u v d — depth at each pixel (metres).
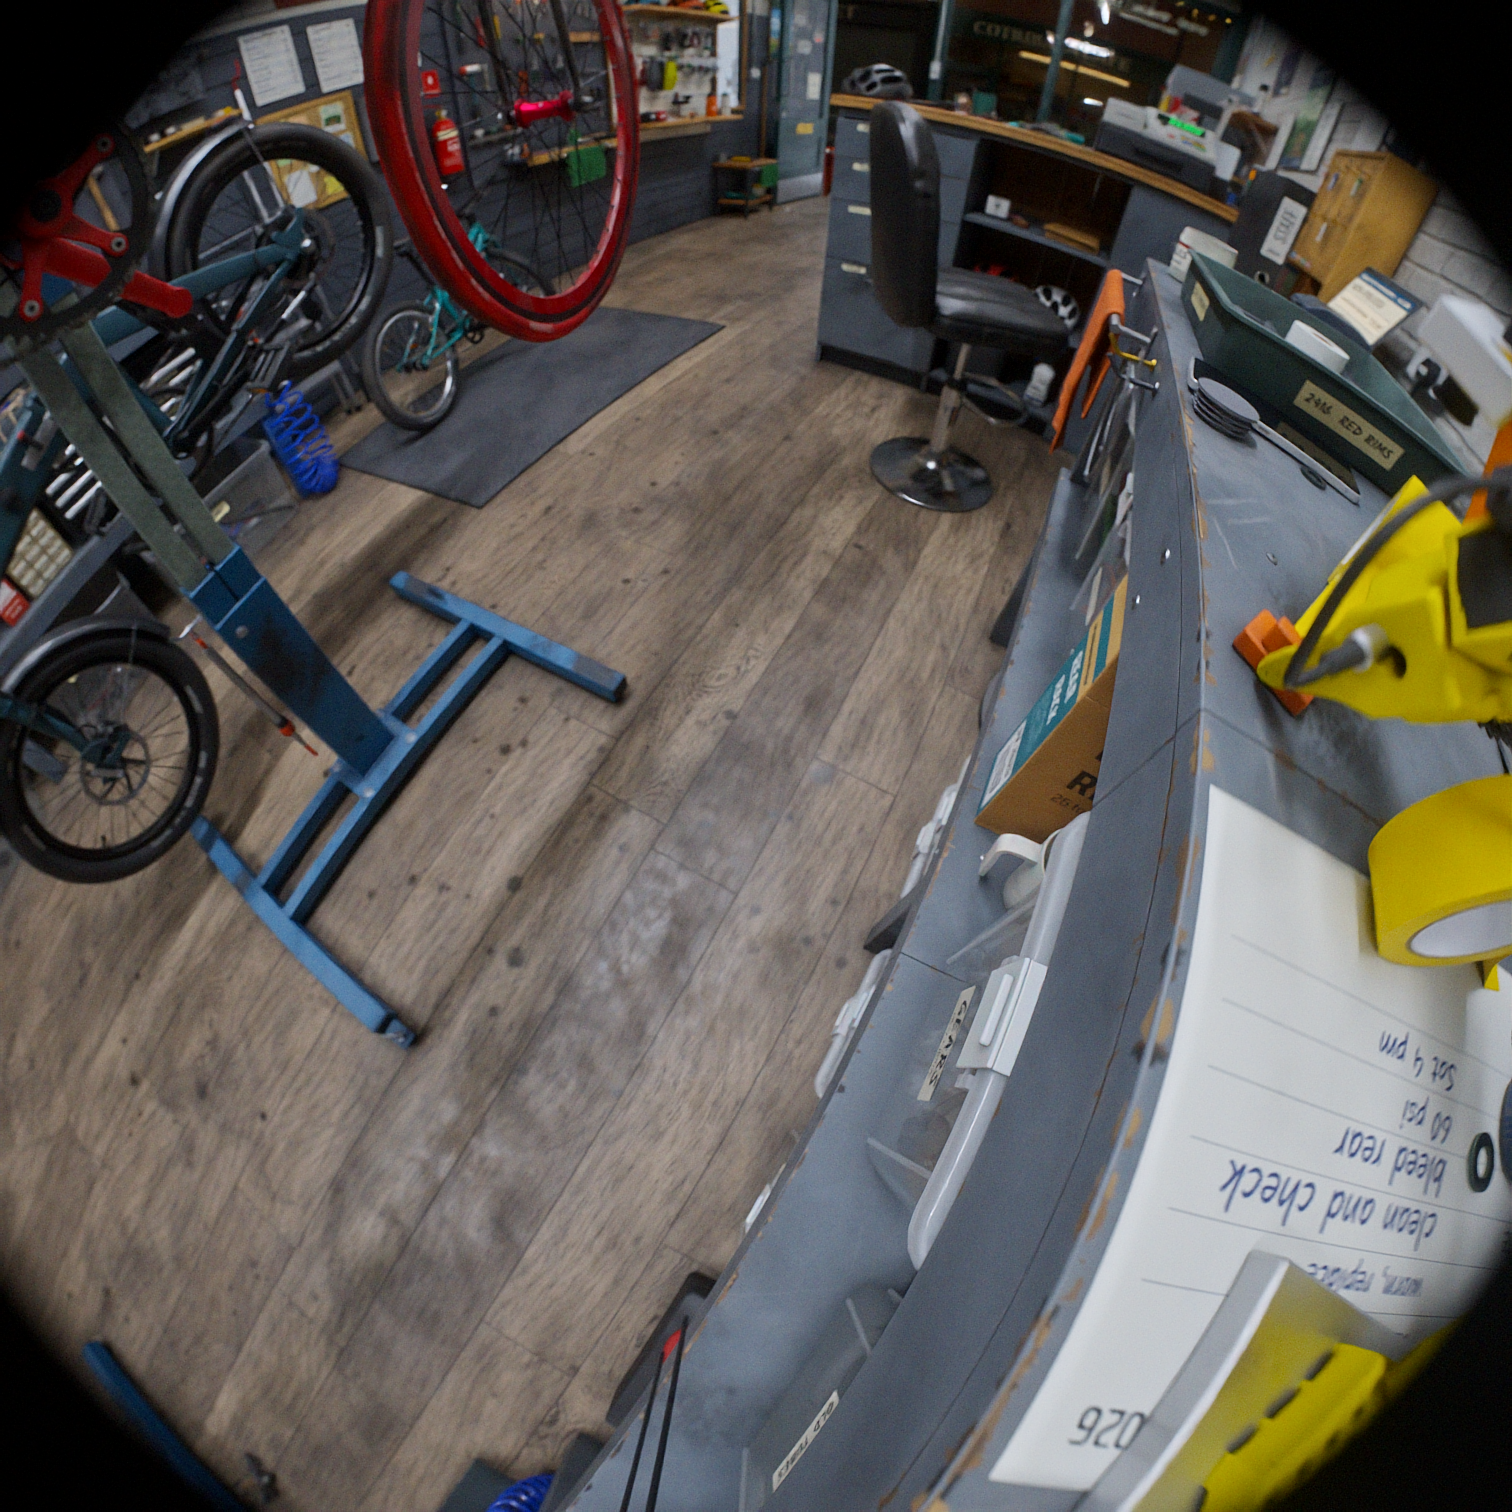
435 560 1.520
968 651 1.387
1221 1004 0.127
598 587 1.461
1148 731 0.218
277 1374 0.567
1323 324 0.389
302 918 1.015
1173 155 0.852
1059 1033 0.178
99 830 1.092
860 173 1.361
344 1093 0.883
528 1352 0.684
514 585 1.467
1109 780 0.242
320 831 1.132
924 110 1.084
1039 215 1.497
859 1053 0.525
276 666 0.805
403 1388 0.610
